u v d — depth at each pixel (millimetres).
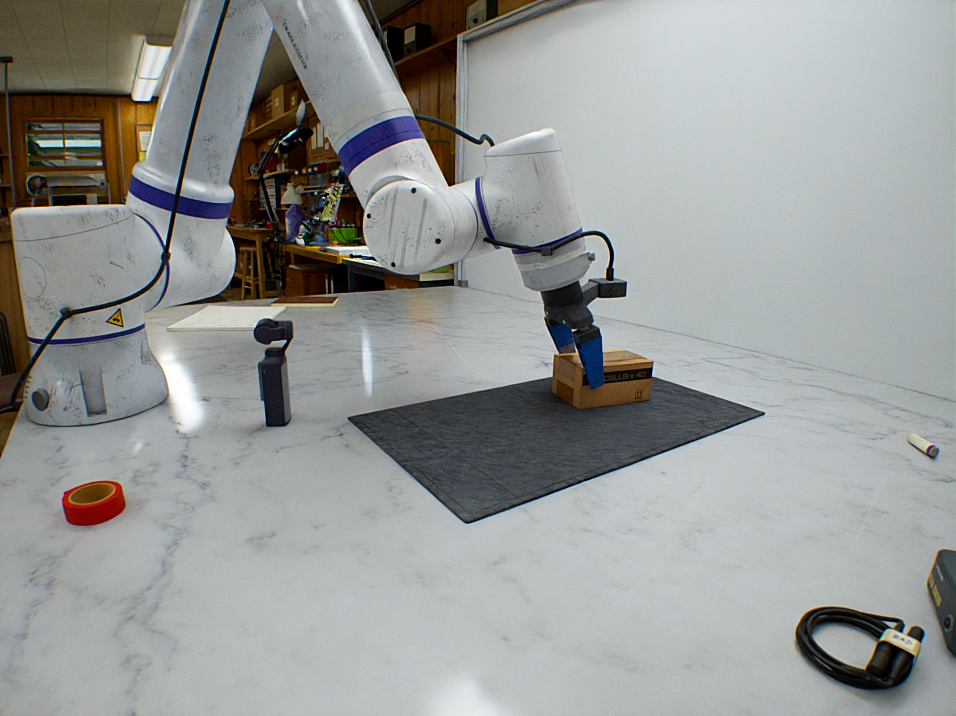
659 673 322
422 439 654
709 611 376
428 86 3220
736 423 727
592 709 297
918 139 823
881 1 818
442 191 577
